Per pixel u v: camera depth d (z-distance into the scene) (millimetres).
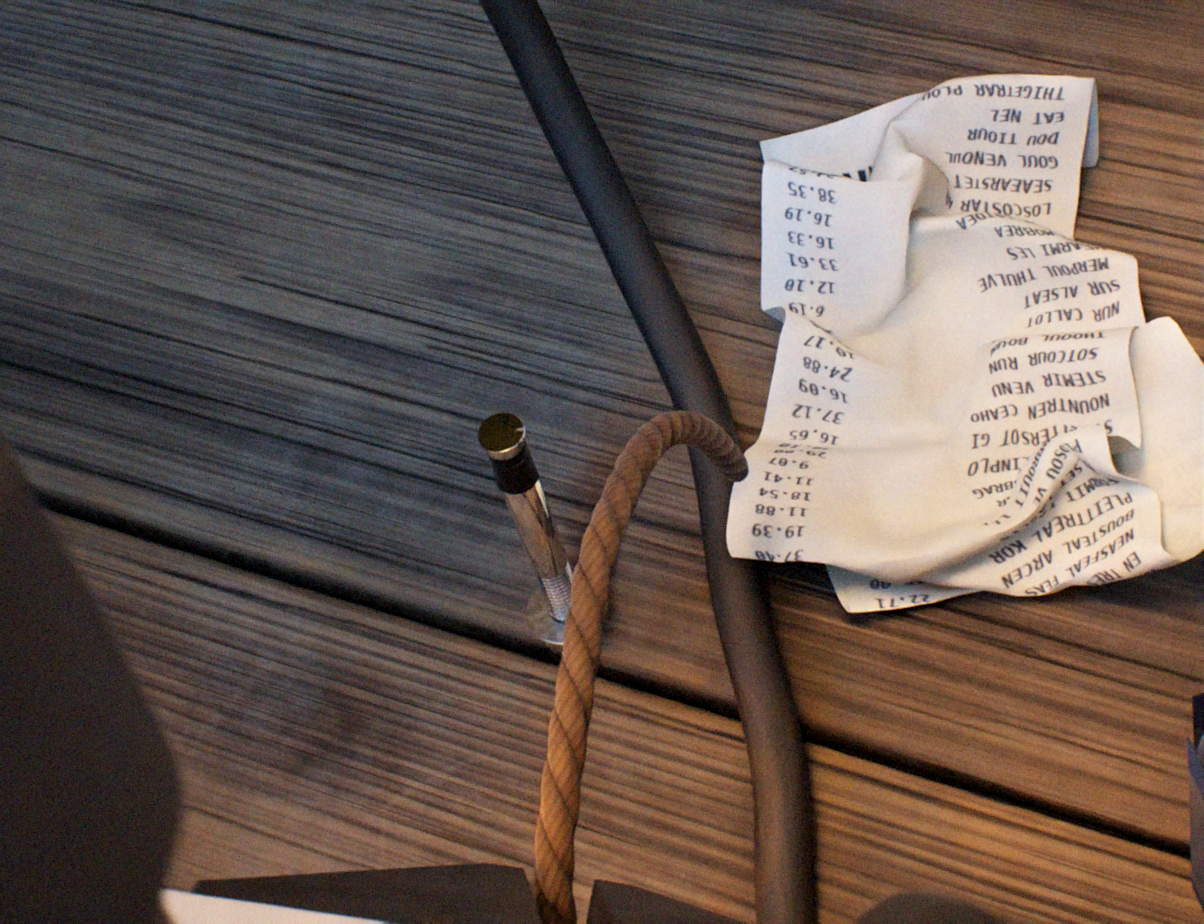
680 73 454
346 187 452
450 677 392
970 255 411
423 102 461
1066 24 446
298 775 387
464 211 445
